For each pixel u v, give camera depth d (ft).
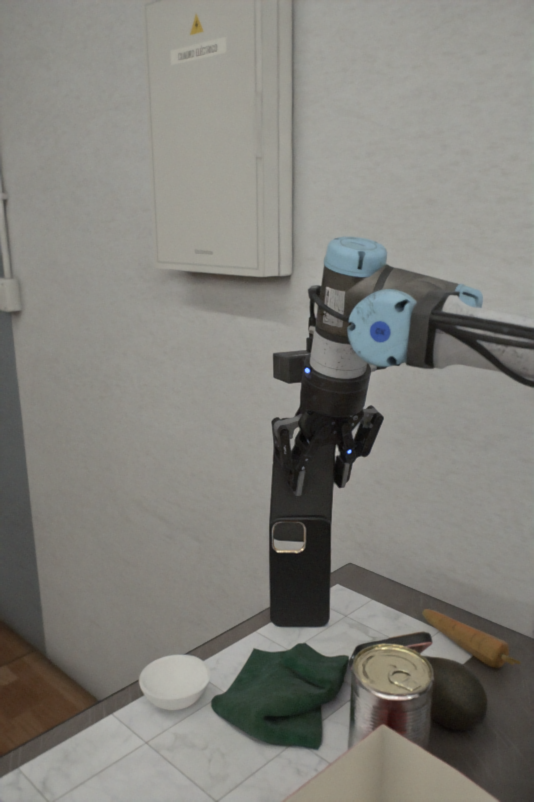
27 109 6.018
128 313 5.559
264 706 2.341
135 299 5.457
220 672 2.705
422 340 1.866
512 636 2.923
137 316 5.482
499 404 3.491
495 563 3.682
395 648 2.253
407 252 3.690
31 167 6.155
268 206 4.029
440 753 2.300
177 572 5.783
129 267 5.431
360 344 1.961
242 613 5.279
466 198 3.404
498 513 3.613
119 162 5.263
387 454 4.038
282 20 3.847
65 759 2.282
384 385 3.959
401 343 1.907
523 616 3.627
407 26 3.445
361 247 2.350
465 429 3.652
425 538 3.965
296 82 3.979
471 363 1.934
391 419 3.970
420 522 3.968
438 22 3.331
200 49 4.098
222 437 5.043
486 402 3.539
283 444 2.644
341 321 2.410
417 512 3.969
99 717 2.477
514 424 3.456
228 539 5.224
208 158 4.229
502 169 3.253
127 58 4.967
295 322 4.337
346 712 2.484
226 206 4.201
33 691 7.426
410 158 3.572
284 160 4.045
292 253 4.246
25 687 7.490
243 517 5.052
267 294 4.458
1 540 8.235
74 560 7.032
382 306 1.906
